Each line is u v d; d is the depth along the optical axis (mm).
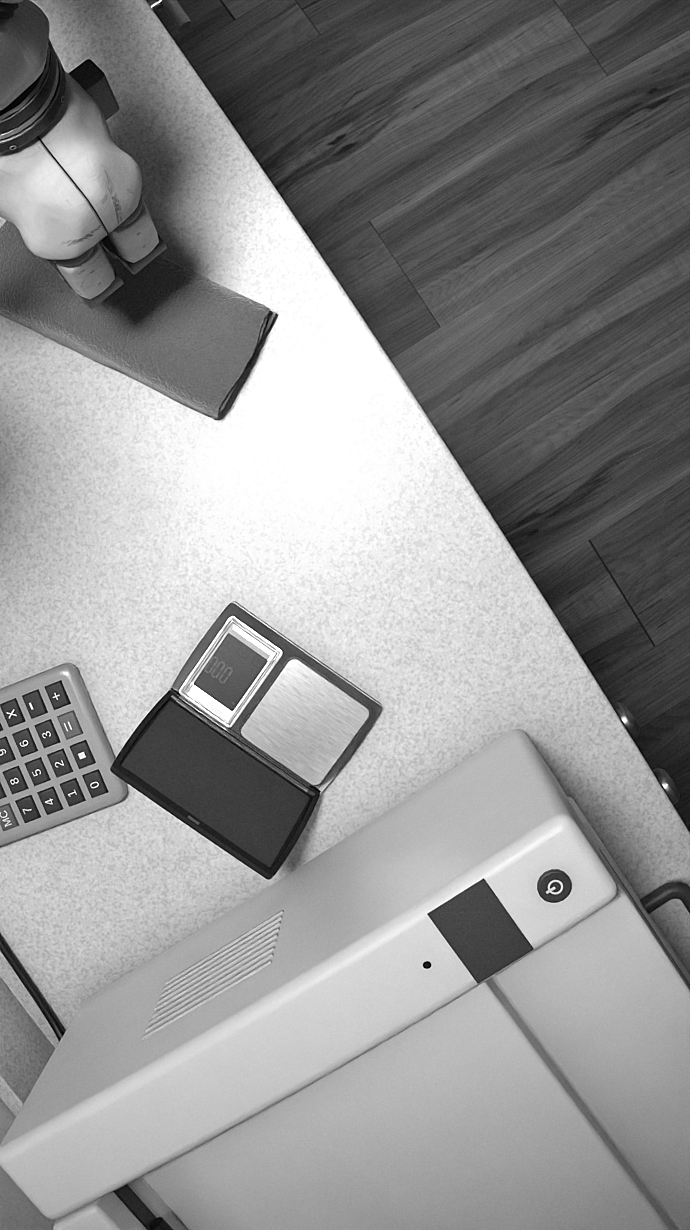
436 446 695
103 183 457
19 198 456
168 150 675
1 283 662
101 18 666
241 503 700
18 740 700
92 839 725
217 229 681
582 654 1616
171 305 661
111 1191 539
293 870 726
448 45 1520
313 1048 524
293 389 692
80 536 703
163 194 679
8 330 689
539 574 1604
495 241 1552
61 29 666
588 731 714
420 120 1534
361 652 709
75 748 702
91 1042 624
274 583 705
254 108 1534
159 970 684
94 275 529
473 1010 543
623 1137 573
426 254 1556
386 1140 565
